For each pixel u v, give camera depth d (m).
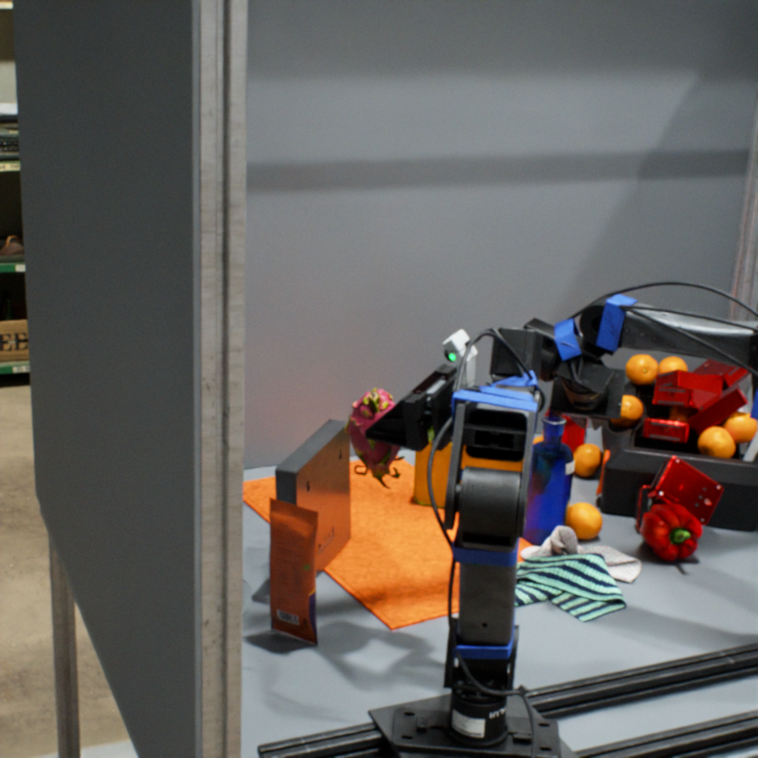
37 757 2.984
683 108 2.408
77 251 1.584
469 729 1.454
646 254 2.480
